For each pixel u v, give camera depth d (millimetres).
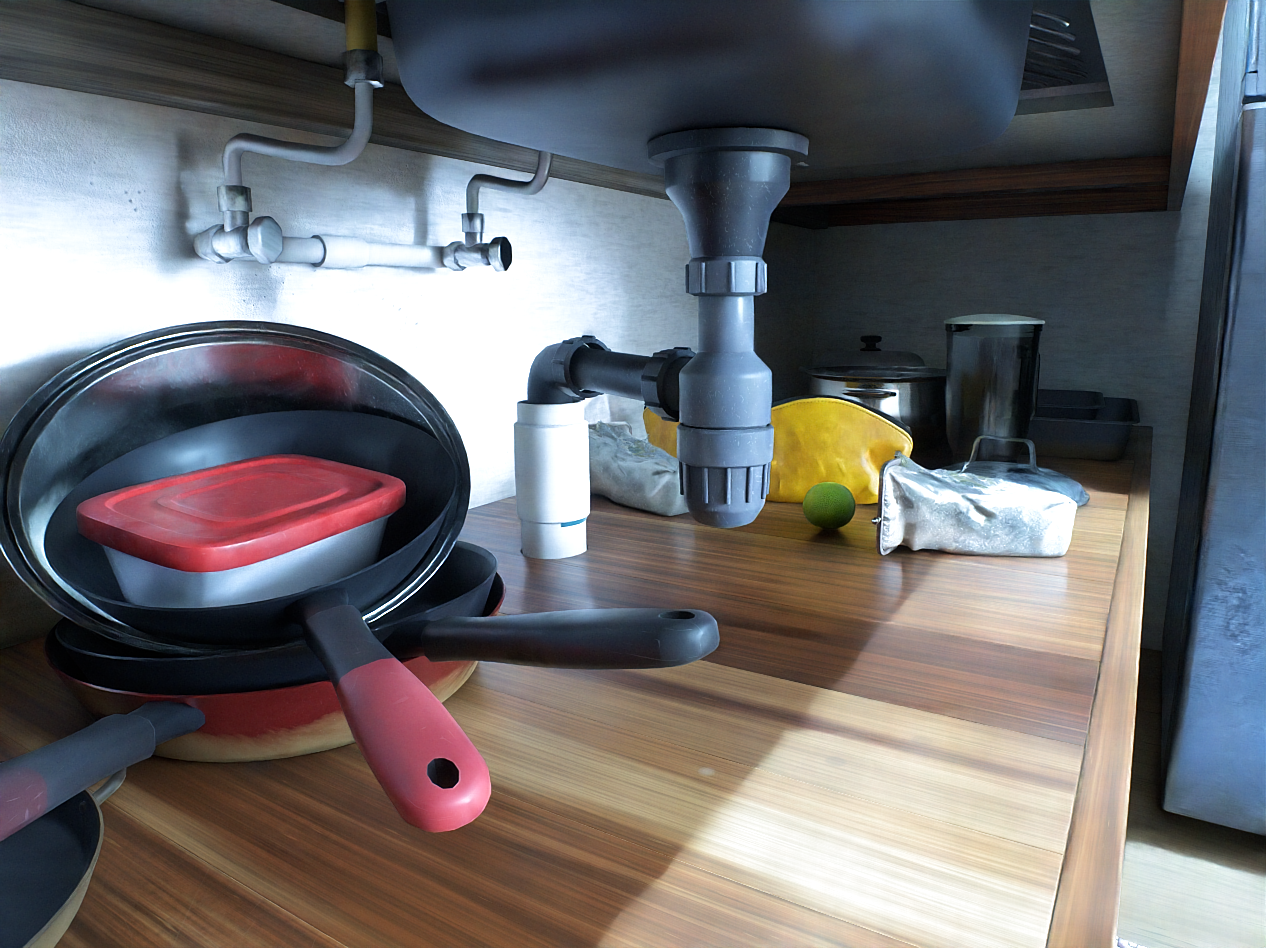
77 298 586
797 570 720
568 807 381
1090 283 1541
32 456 468
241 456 583
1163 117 912
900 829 361
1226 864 964
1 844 344
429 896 322
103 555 489
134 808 378
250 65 643
